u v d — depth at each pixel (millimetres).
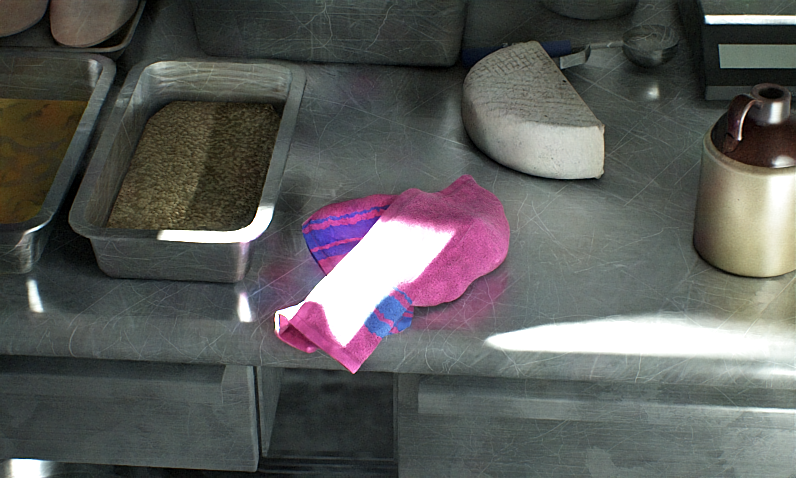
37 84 1751
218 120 1716
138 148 1669
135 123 1676
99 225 1543
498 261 1523
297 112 1646
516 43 1839
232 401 1555
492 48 1839
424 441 1564
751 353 1448
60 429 1590
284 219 1611
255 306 1499
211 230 1549
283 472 2141
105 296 1512
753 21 1802
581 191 1649
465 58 1833
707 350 1451
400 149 1713
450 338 1465
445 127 1748
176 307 1498
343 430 2284
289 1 1806
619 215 1615
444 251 1484
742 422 1485
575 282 1527
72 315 1490
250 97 1740
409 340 1466
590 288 1519
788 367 1445
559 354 1457
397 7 1797
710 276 1534
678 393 1494
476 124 1672
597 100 1792
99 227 1485
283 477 2146
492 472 1578
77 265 1551
